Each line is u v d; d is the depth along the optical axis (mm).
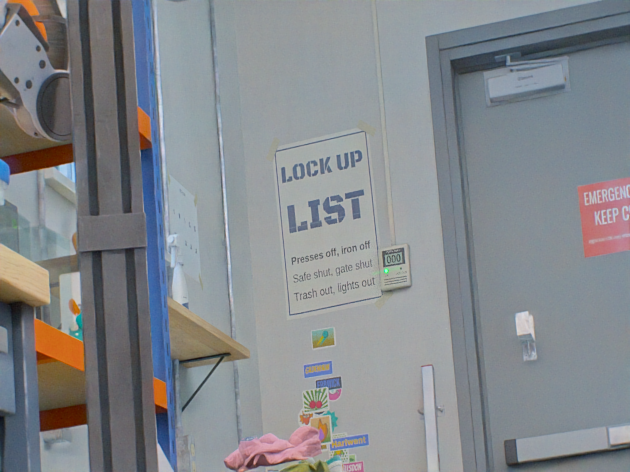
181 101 5185
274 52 5959
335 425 5707
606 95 5764
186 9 5363
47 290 2079
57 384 3059
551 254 5730
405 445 5641
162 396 3183
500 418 5690
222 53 5775
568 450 5565
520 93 5790
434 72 5794
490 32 5767
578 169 5750
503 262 5766
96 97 1511
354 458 5675
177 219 4992
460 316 5648
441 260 5704
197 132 5334
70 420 3283
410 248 5736
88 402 1462
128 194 1509
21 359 2036
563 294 5700
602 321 5655
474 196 5824
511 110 5837
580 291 5688
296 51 5940
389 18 5875
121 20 1527
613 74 5769
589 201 5724
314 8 5947
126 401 1467
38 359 2714
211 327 4487
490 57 5819
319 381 5743
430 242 5722
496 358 5723
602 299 5666
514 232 5772
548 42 5743
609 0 5683
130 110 1513
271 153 5904
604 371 5629
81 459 3966
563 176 5759
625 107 5742
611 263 5676
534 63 5816
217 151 5560
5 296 2019
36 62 1700
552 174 5769
